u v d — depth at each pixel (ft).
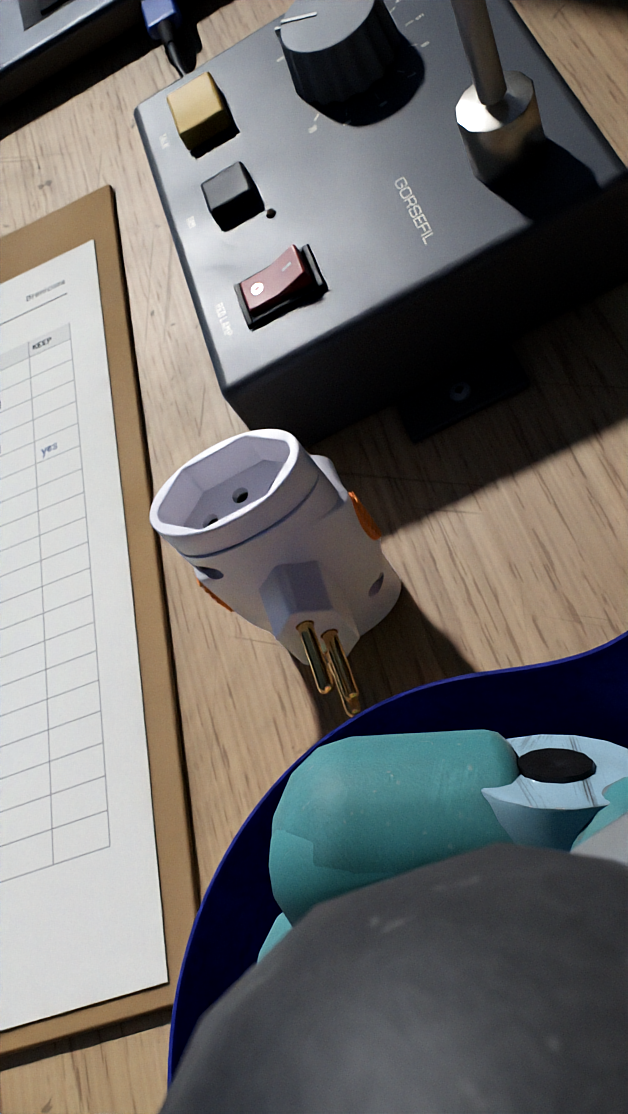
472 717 0.491
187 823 0.934
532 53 0.992
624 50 1.134
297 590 0.787
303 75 1.064
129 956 0.895
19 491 1.200
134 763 0.977
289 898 0.297
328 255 0.988
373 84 1.065
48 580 1.122
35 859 0.975
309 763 0.315
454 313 0.962
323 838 0.293
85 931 0.922
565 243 0.929
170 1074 0.450
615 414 0.948
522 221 0.909
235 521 0.741
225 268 1.038
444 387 1.027
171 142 1.160
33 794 1.008
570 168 0.913
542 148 0.924
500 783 0.294
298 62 1.052
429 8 1.079
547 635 0.883
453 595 0.934
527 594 0.906
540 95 0.965
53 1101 0.883
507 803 0.284
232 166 1.071
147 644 1.035
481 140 0.895
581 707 0.467
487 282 0.941
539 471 0.954
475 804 0.290
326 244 0.995
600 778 0.293
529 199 0.917
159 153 1.160
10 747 1.044
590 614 0.876
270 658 0.983
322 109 1.081
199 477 0.795
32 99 1.568
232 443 0.773
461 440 1.003
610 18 1.163
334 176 1.031
